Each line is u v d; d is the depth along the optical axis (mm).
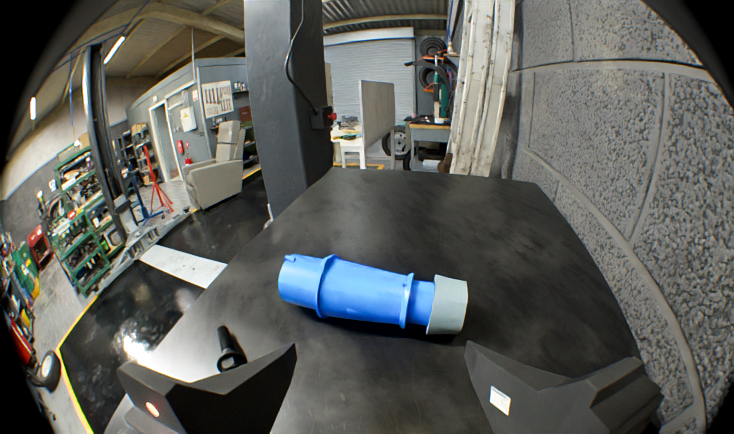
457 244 292
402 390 148
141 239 2023
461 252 279
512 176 721
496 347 170
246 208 2943
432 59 4074
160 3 1524
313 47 827
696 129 62
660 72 87
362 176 507
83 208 1411
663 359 93
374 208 380
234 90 4273
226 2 2447
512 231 312
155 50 2986
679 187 102
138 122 4015
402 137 4131
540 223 327
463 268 255
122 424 73
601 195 258
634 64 128
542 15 324
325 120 937
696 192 77
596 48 193
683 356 67
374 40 5017
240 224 2584
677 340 83
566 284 217
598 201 267
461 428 119
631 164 183
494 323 191
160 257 2011
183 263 1935
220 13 2898
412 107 5857
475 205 380
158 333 1233
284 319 204
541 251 270
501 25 464
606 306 179
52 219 1423
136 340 1122
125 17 1049
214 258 2039
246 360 154
